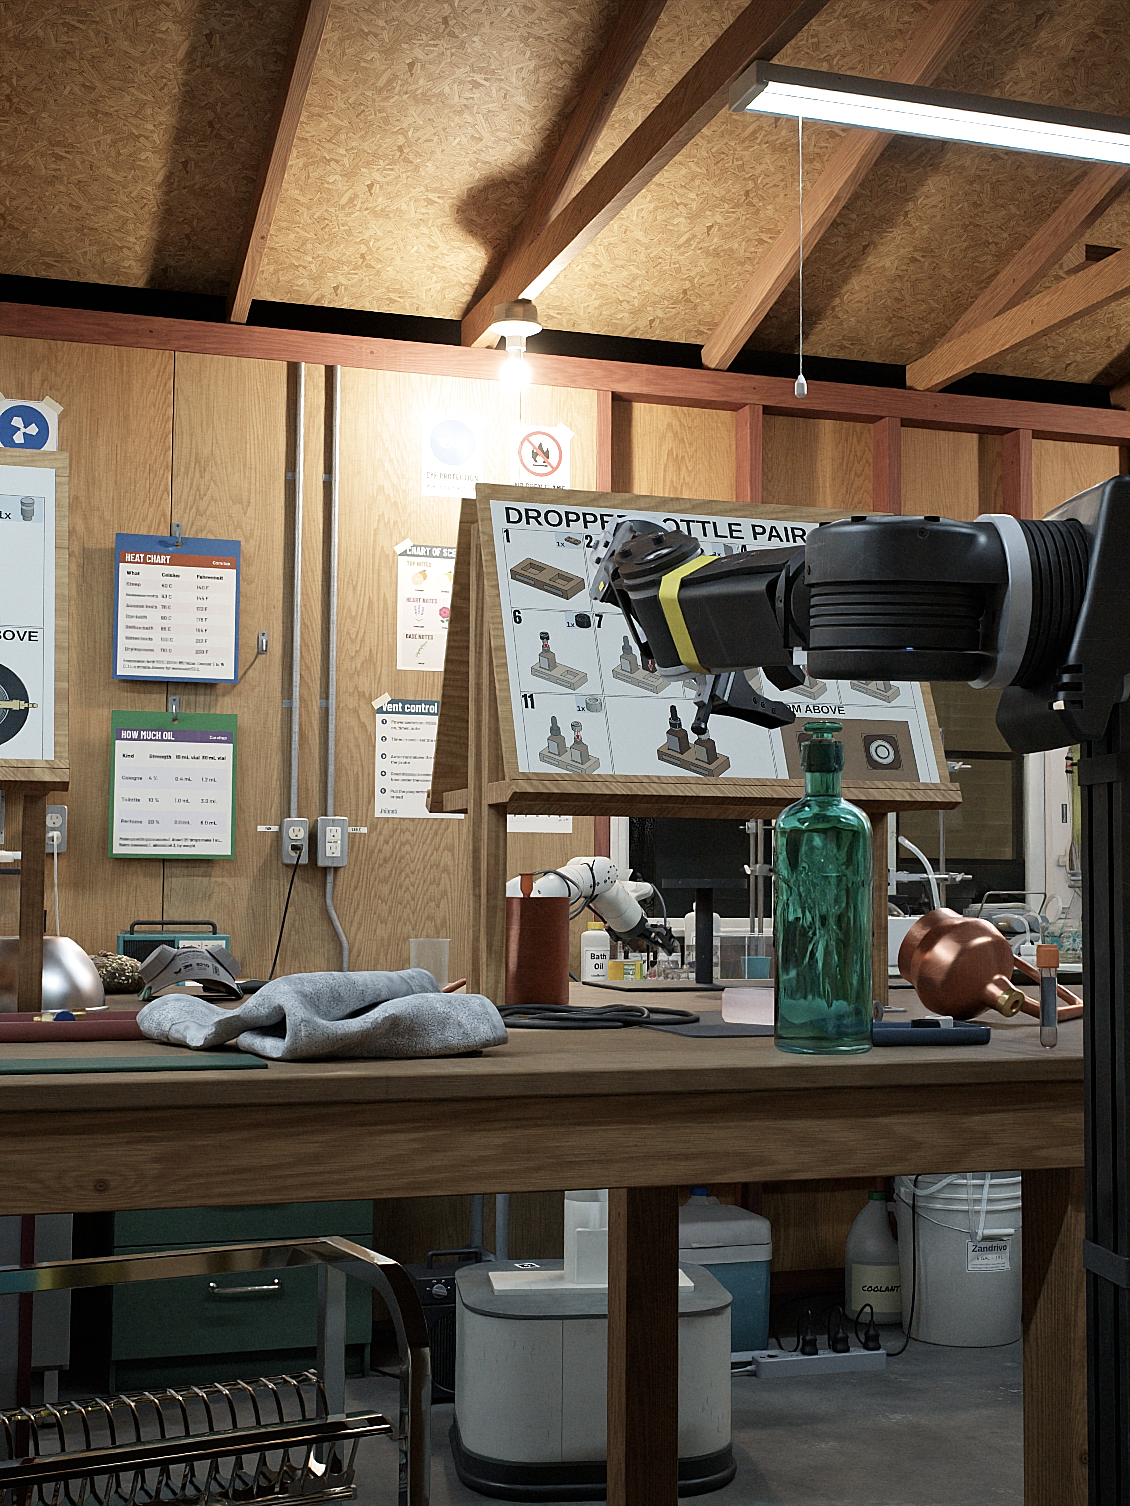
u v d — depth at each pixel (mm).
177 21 3633
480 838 1859
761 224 4411
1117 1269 1079
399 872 4458
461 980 1995
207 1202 1205
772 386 4833
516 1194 4498
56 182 4061
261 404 4423
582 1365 3127
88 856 4241
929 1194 4191
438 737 1955
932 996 1725
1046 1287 1441
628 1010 1722
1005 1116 1385
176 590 4309
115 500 4307
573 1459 3116
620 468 4787
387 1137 1243
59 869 4220
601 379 4690
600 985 2295
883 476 4944
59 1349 3469
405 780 4475
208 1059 1279
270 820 4371
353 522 4474
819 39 3826
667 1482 2328
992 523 1095
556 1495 3099
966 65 3937
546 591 1783
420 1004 1338
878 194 4336
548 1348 3122
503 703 1717
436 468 4544
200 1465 3281
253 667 4381
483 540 1788
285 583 4415
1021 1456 3365
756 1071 1315
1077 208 4359
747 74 3003
